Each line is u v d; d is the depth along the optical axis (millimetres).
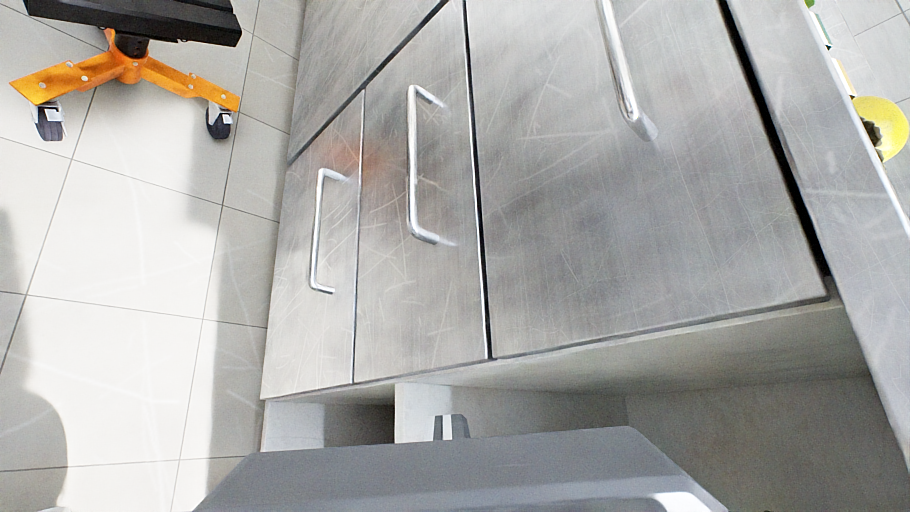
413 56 571
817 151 208
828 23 732
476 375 440
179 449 713
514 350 339
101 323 688
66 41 767
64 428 623
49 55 743
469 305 388
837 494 602
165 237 790
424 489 76
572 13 371
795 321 244
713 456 720
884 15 688
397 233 503
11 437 585
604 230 303
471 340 376
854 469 595
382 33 663
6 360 602
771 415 675
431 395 502
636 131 282
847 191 197
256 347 851
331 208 658
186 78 811
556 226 335
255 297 879
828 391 632
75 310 670
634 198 291
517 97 400
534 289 337
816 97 214
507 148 395
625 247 288
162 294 761
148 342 726
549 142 359
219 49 980
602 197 310
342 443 797
